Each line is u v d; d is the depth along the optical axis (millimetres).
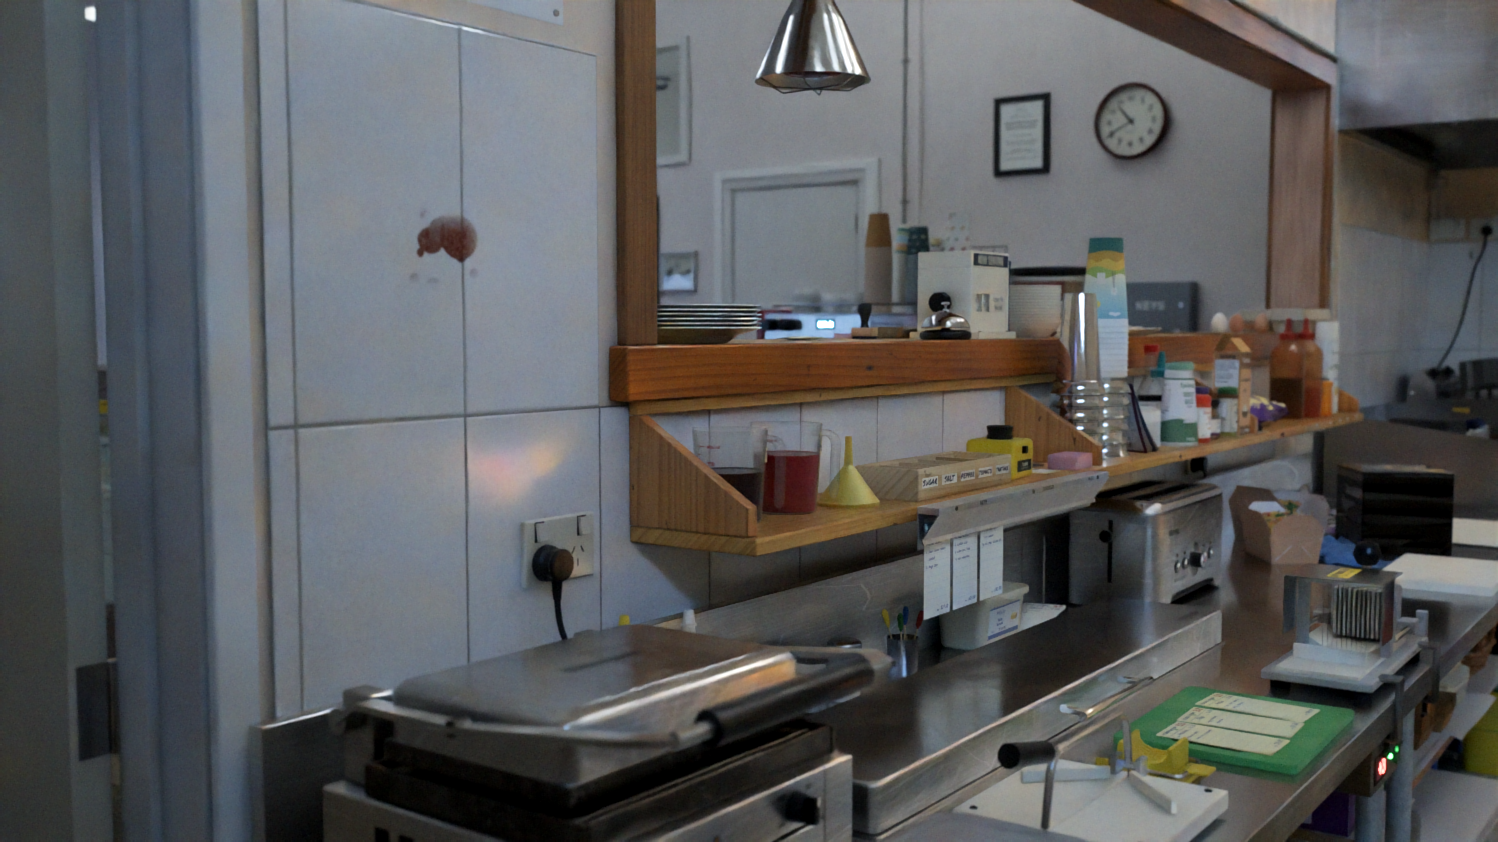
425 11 1475
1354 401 3999
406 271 1462
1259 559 3168
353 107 1399
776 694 1162
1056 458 2434
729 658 1329
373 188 1423
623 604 1761
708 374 1834
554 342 1642
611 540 1737
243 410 1304
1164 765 1621
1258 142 5940
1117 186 6306
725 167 7557
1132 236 6280
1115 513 2582
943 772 1560
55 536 1347
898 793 1481
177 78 1263
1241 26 3558
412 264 1468
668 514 1723
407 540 1479
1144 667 2047
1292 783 1623
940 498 2035
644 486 1743
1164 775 1611
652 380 1744
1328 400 3837
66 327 1333
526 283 1602
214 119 1267
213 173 1268
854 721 1674
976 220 6718
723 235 7574
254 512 1319
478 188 1537
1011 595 2313
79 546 1352
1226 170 6024
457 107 1508
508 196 1573
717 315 1874
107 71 1327
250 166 1317
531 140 1598
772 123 7364
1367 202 4762
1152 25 3392
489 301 1557
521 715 1159
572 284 1662
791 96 7285
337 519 1406
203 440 1283
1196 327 6138
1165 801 1457
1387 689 2040
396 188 1447
